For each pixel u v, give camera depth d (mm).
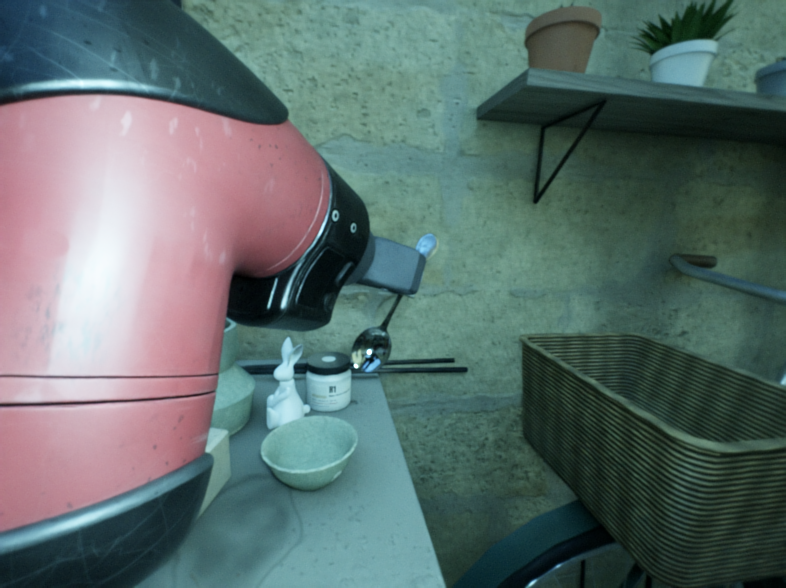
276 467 367
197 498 109
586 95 585
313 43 668
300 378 683
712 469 363
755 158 868
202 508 359
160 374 98
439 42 704
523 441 926
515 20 721
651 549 420
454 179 764
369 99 703
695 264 835
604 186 821
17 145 84
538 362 629
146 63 97
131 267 94
